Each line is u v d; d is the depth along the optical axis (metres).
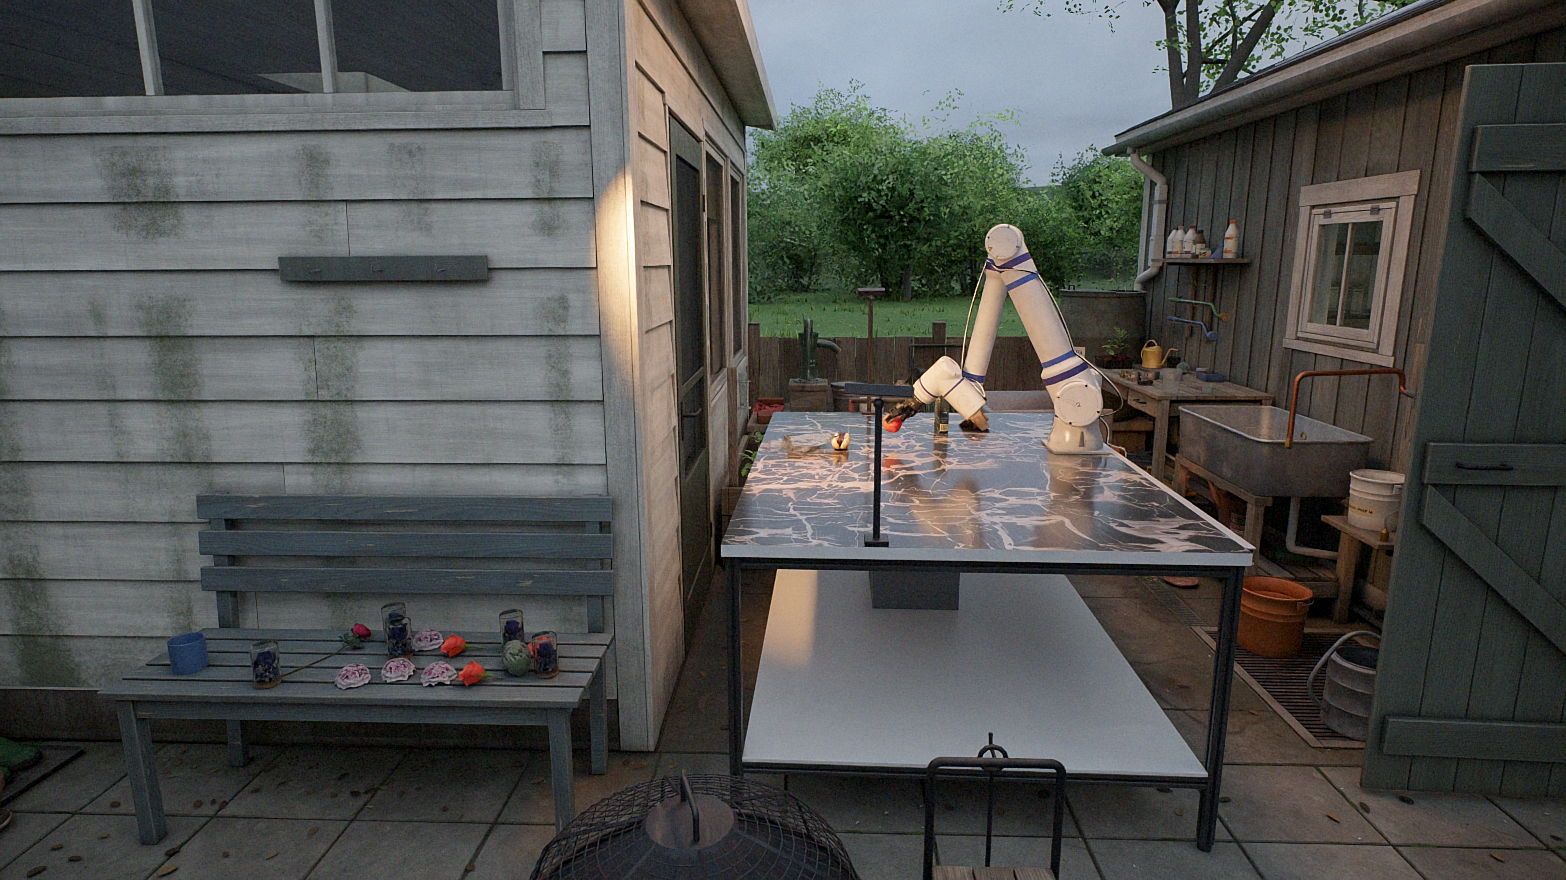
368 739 2.739
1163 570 2.106
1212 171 5.075
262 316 2.475
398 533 2.535
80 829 2.366
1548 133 2.077
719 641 3.498
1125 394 4.898
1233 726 2.844
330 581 2.557
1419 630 2.376
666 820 1.344
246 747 2.664
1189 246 5.103
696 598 3.642
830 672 2.747
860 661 2.821
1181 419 4.225
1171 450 5.648
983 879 1.593
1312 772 2.591
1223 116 4.458
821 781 2.561
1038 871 1.613
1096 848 2.263
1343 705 2.760
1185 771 2.208
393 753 2.717
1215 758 2.198
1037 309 2.916
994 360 6.341
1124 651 3.386
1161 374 5.112
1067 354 2.921
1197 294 5.270
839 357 6.389
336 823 2.383
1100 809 2.423
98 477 2.606
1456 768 2.450
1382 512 3.245
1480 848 2.263
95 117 2.376
